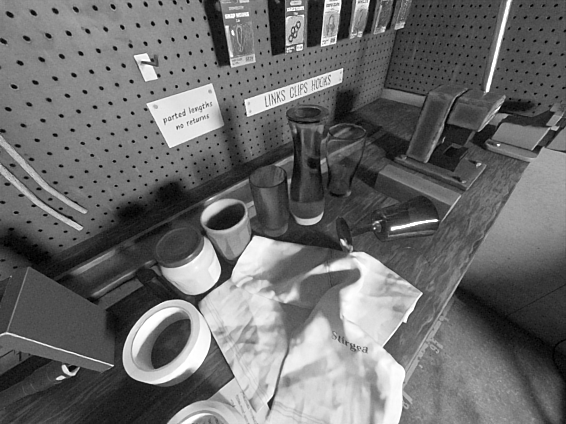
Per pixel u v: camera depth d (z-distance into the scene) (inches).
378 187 21.75
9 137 13.38
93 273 16.58
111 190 18.62
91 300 14.99
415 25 31.69
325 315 12.20
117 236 19.33
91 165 16.83
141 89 16.54
